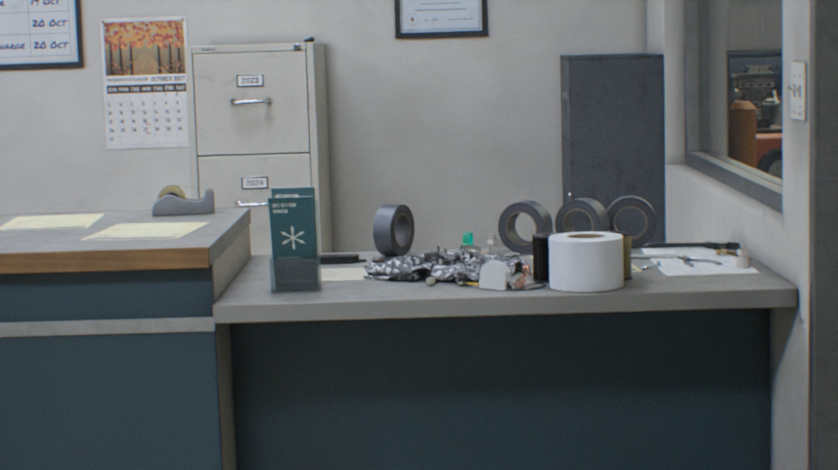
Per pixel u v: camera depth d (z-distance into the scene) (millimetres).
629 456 3349
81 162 5184
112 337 3101
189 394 3115
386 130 5158
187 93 4646
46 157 5182
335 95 5144
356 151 5169
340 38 5118
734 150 5964
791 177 3084
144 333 3099
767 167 11555
